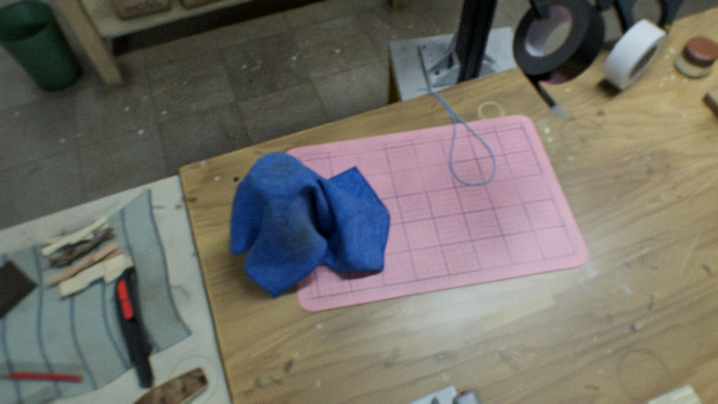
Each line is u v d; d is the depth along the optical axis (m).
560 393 0.693
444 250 0.797
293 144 0.906
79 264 0.795
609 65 0.908
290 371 0.711
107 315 0.773
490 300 0.759
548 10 0.580
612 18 2.219
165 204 0.870
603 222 0.822
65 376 0.719
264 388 0.701
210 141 1.907
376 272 0.780
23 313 0.775
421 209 0.834
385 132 0.917
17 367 0.735
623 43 0.880
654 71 0.984
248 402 0.692
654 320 0.741
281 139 0.911
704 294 0.759
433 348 0.725
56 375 0.720
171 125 1.947
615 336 0.730
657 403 0.680
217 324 0.746
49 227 0.850
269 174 0.650
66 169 1.852
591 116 0.930
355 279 0.774
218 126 1.942
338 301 0.757
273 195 0.639
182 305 0.781
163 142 1.907
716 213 0.828
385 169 0.874
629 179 0.862
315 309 0.752
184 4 2.012
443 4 2.269
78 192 1.802
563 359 0.715
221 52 2.136
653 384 0.696
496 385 0.699
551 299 0.759
